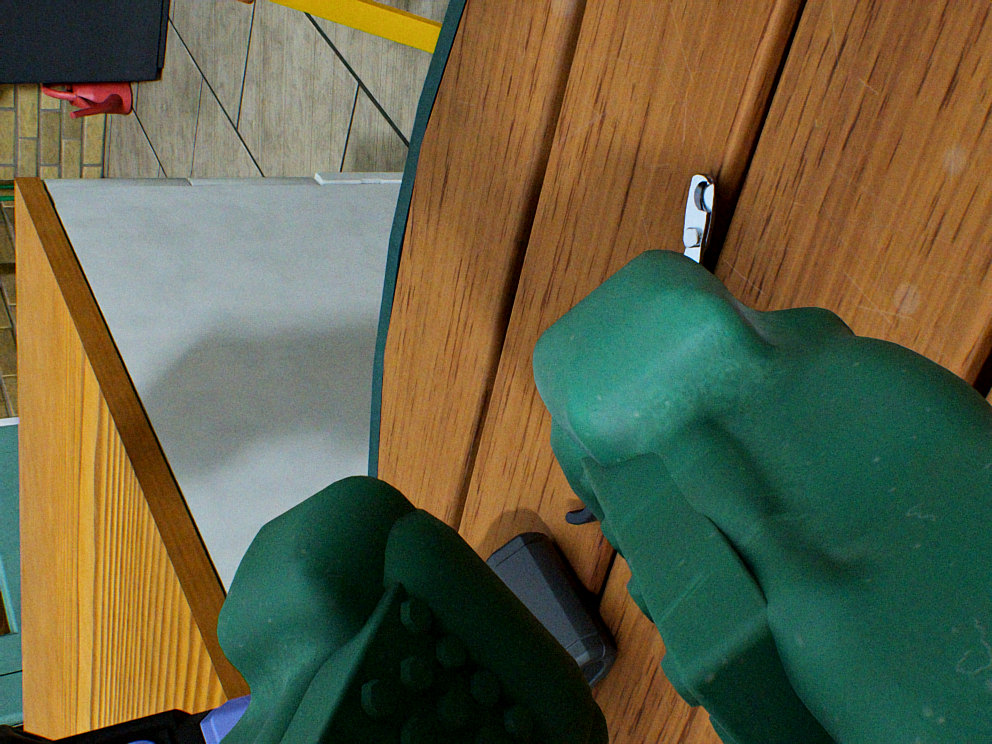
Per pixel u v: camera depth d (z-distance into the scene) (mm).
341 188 1058
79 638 897
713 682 50
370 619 81
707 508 61
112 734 304
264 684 85
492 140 374
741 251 278
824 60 249
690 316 71
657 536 62
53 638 1022
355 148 2182
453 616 85
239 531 639
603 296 78
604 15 315
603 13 315
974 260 222
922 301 234
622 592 338
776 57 268
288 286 882
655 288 74
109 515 738
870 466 57
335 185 1061
